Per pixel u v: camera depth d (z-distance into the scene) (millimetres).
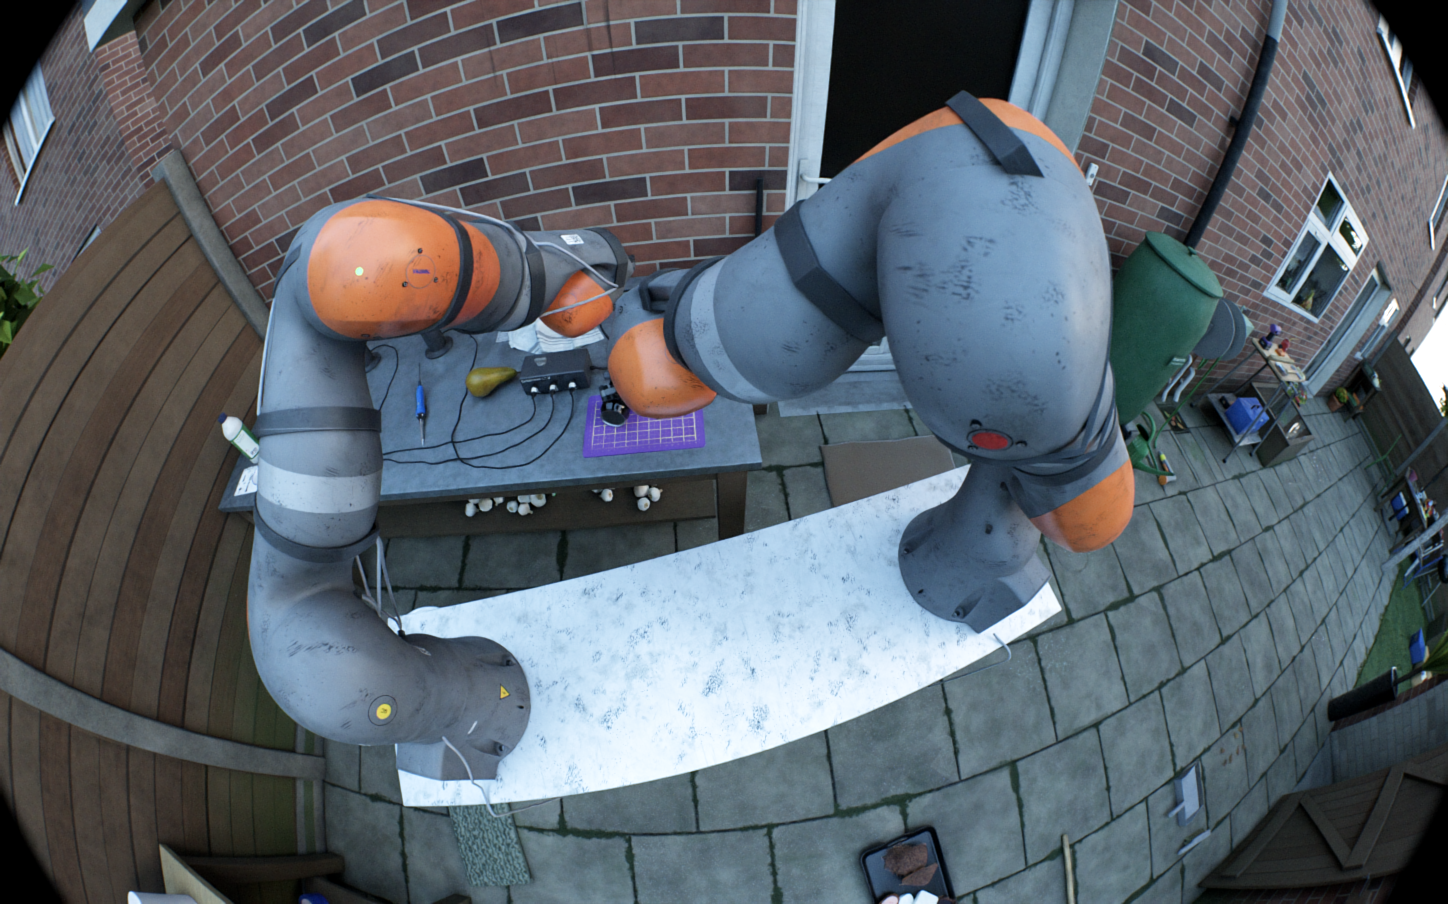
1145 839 848
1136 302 1157
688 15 727
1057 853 932
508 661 692
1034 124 154
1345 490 1617
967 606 711
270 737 885
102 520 395
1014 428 178
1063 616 1465
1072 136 959
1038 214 142
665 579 788
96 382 370
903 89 1070
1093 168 1001
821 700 665
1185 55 521
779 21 751
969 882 942
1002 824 1049
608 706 661
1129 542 1621
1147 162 934
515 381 1092
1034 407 165
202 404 835
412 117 793
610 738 631
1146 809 927
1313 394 2407
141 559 533
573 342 1152
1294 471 1795
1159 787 971
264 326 1100
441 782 559
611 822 1134
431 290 302
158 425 639
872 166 228
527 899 941
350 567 392
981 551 607
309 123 672
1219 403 1932
